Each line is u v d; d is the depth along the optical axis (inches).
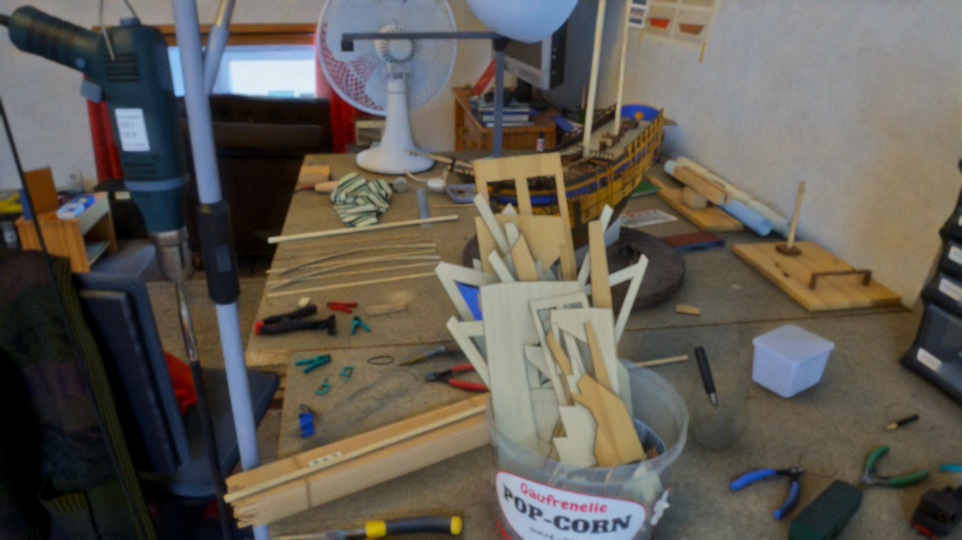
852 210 58.61
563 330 29.36
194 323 109.59
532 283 29.44
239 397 29.71
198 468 51.59
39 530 47.16
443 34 71.78
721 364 42.69
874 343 45.40
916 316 49.19
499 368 28.94
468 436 34.24
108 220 133.71
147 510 45.73
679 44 93.16
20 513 44.15
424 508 30.79
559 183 31.52
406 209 69.15
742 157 76.10
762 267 55.55
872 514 30.61
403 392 39.32
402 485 32.16
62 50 23.89
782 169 68.80
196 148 25.19
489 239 29.91
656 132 57.88
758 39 74.69
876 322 48.23
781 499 31.55
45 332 40.10
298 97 142.91
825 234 61.76
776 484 32.51
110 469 44.00
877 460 34.15
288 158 119.81
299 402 38.19
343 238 61.45
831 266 55.75
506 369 29.07
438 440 33.26
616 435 27.73
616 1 117.60
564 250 31.36
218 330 107.65
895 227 53.69
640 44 106.17
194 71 24.07
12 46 139.25
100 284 41.22
